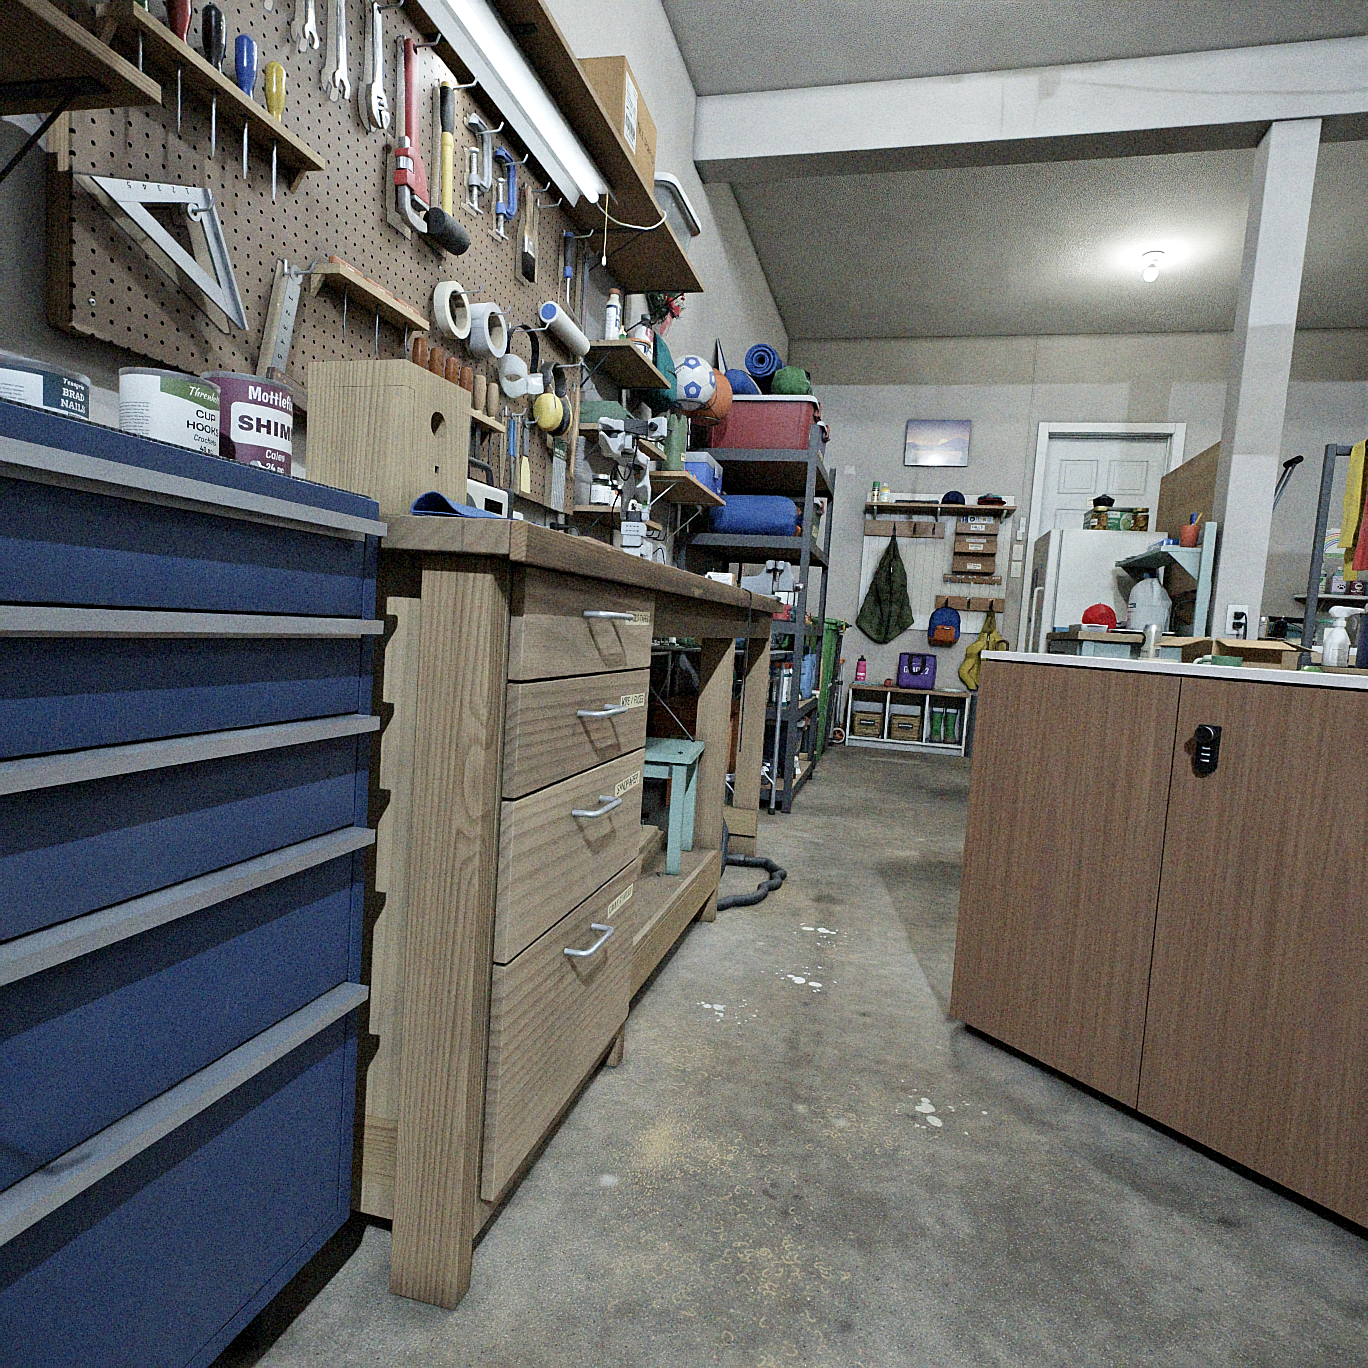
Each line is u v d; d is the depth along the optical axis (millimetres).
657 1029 1743
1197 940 1426
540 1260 1104
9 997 577
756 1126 1428
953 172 4200
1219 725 1401
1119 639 3479
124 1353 695
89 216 1070
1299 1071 1306
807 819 3790
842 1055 1687
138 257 1138
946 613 6422
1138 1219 1265
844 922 2465
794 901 2626
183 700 693
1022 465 6370
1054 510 6422
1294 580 5997
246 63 1233
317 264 1445
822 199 4536
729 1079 1570
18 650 562
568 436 2556
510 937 1033
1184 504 4224
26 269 1047
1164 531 4516
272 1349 953
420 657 979
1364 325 5778
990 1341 1027
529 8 1673
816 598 6784
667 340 3603
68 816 606
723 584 1914
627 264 2821
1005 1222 1237
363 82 1544
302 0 1387
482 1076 1035
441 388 1087
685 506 3922
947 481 6502
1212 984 1406
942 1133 1446
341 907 916
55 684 588
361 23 1528
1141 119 3339
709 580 1776
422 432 1058
